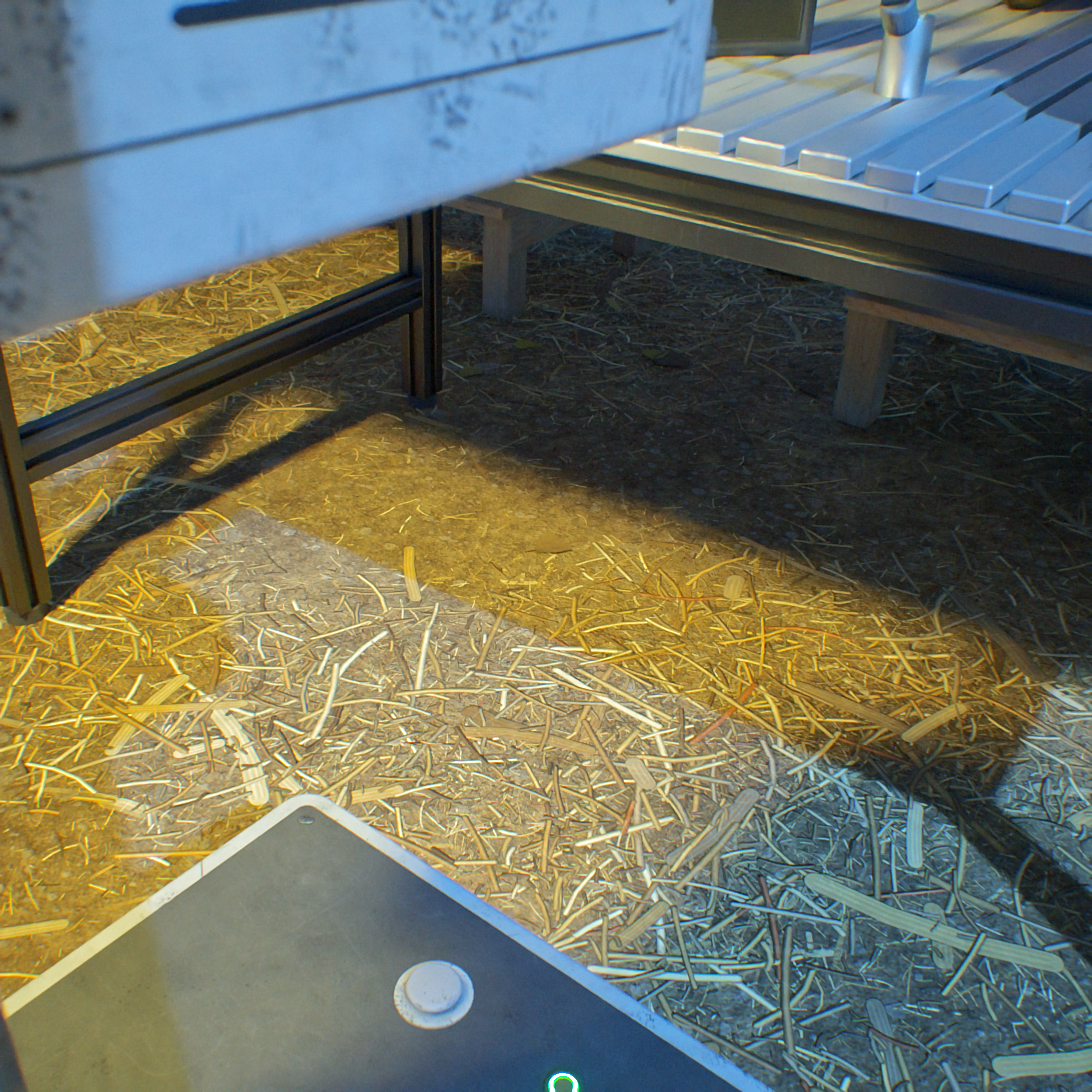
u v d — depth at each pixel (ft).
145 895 3.706
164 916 2.604
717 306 7.952
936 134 2.299
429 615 4.969
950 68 2.833
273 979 2.480
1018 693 4.670
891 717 4.525
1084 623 5.075
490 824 4.001
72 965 2.495
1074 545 5.594
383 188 0.721
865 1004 3.462
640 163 2.403
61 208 0.564
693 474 6.040
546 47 0.783
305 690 4.544
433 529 5.527
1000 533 5.662
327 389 6.714
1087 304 2.070
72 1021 2.382
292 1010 2.420
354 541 5.420
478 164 0.779
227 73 0.603
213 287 7.938
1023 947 3.650
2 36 0.510
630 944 3.612
